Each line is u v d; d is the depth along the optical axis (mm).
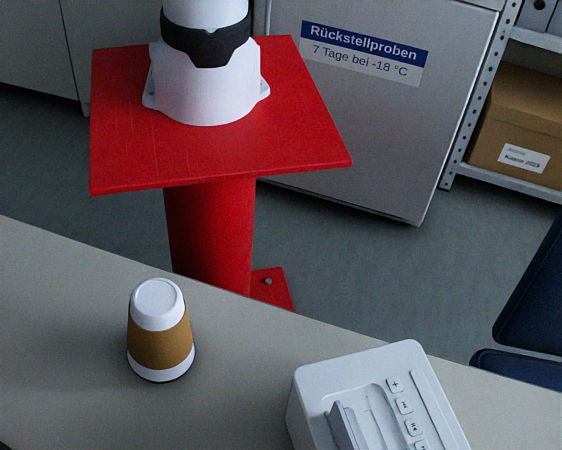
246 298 588
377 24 1184
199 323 563
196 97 717
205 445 479
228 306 579
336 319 1450
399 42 1198
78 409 489
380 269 1573
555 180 1662
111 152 696
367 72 1280
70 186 1696
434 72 1223
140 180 666
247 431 491
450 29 1135
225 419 497
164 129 733
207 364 533
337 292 1509
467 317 1484
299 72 850
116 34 1598
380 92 1309
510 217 1758
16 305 556
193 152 706
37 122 1895
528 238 1702
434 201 1777
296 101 797
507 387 537
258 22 1274
